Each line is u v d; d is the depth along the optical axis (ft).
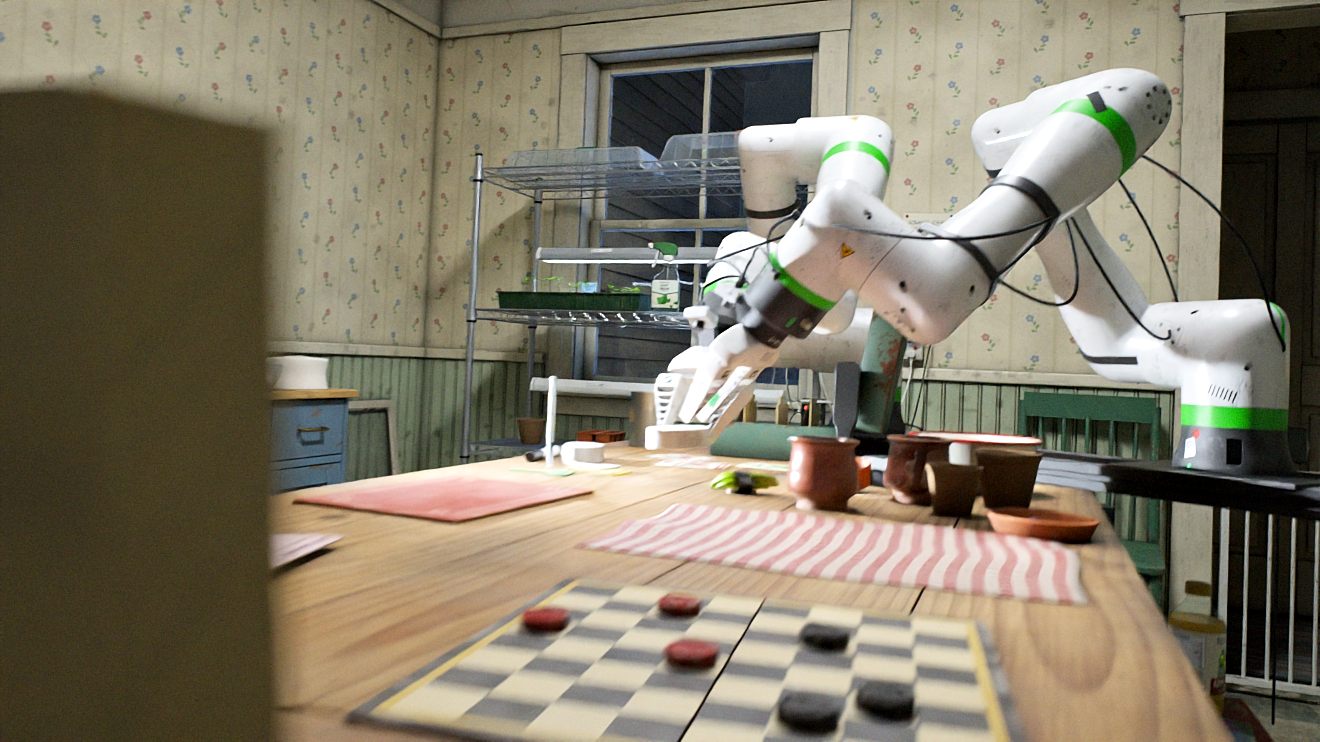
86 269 0.363
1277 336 4.416
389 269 12.107
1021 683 1.732
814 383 9.138
